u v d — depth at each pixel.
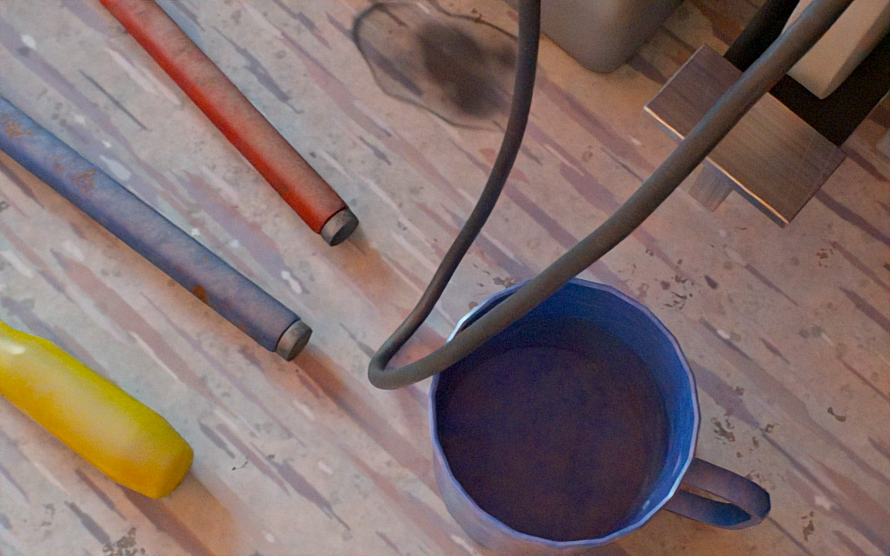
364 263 0.456
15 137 0.449
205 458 0.430
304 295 0.451
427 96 0.480
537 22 0.316
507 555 0.405
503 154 0.386
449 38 0.488
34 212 0.458
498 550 0.399
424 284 0.454
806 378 0.447
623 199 0.468
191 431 0.433
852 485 0.434
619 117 0.480
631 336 0.382
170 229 0.440
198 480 0.427
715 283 0.458
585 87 0.484
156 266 0.441
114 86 0.477
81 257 0.453
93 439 0.407
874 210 0.470
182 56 0.463
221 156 0.469
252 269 0.454
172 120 0.473
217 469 0.428
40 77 0.477
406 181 0.468
